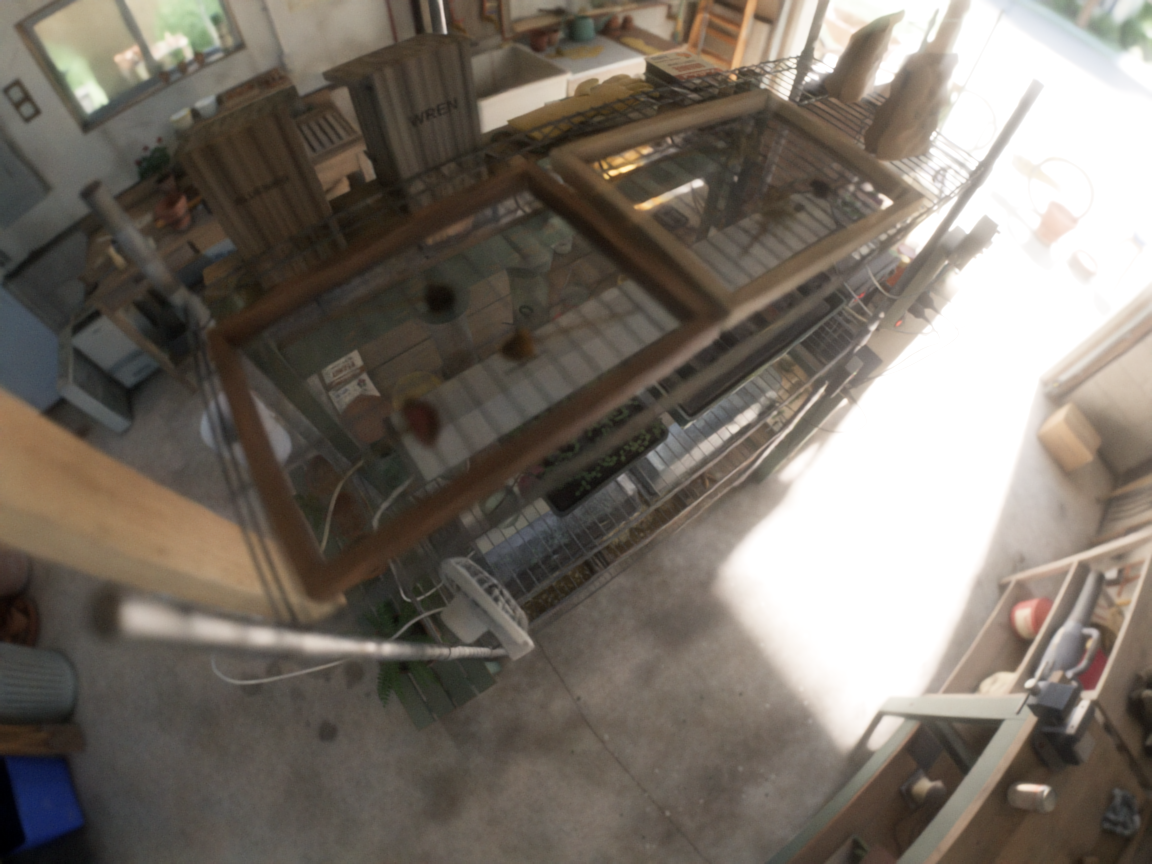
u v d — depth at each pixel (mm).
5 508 173
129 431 2237
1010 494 1999
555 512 841
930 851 755
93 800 1307
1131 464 1883
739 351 446
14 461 191
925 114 519
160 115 1747
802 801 1436
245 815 1389
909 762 1264
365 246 457
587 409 366
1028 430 2176
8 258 1601
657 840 1403
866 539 1941
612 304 702
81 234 1778
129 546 267
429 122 594
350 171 2046
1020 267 2844
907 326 1422
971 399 2281
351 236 682
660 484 1384
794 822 1397
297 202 562
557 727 1627
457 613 635
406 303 419
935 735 1363
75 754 1397
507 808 1474
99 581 1822
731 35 2925
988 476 2055
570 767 1552
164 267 431
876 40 573
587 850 1393
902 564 1874
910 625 1740
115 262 1578
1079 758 676
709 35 3074
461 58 549
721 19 2801
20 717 1208
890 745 1348
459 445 621
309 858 1331
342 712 1633
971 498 2004
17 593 1724
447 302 427
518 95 2240
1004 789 732
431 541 1293
